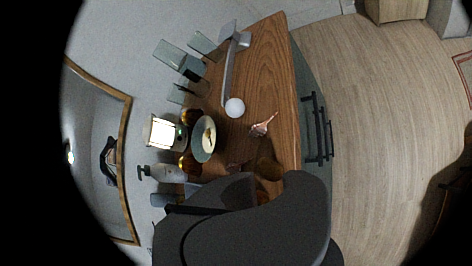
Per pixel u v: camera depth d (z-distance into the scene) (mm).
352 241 477
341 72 1078
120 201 119
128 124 274
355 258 339
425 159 440
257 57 329
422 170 424
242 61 357
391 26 887
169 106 454
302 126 320
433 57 544
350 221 592
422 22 628
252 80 307
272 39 326
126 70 283
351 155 818
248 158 240
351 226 564
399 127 673
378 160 691
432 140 444
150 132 256
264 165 190
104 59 179
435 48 522
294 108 236
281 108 242
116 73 240
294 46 443
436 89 503
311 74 637
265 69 298
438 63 498
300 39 1457
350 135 876
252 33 389
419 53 660
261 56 322
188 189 255
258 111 267
